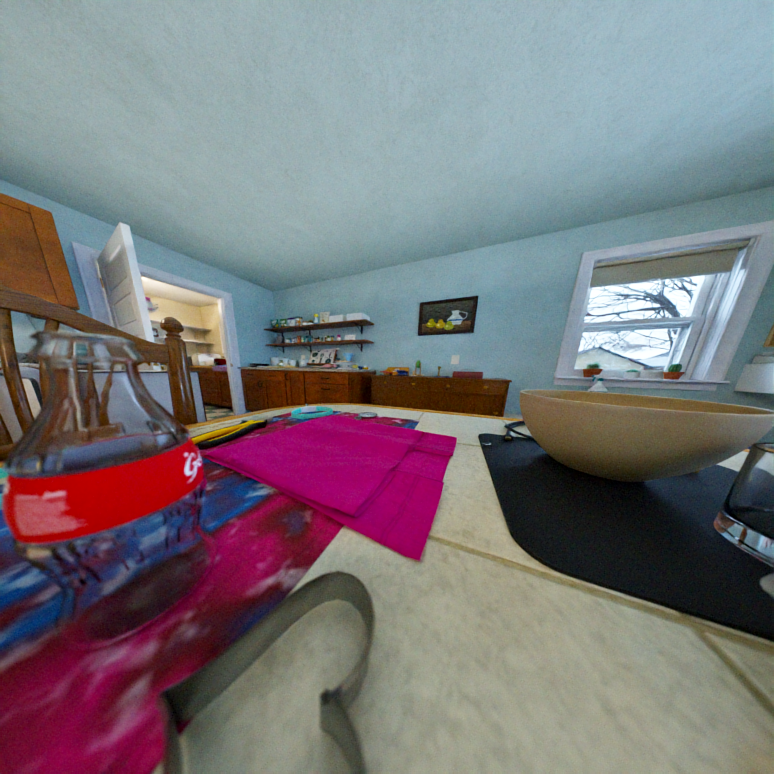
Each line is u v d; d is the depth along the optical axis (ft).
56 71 2.426
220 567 0.371
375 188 3.907
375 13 1.985
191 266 6.607
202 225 5.038
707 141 3.010
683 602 0.323
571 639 0.283
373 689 0.235
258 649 0.253
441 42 2.152
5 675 0.238
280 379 7.372
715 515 0.527
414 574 0.368
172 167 3.575
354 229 5.069
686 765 0.193
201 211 4.581
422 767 0.189
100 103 2.716
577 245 4.894
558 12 1.959
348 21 2.034
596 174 3.543
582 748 0.201
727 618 0.303
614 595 0.343
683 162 3.313
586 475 0.720
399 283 6.856
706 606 0.318
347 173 3.618
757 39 2.091
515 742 0.203
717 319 4.324
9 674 0.239
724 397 4.399
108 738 0.199
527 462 0.814
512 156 3.276
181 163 3.501
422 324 6.763
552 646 0.275
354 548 0.419
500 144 3.106
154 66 2.368
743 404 4.309
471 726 0.212
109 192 4.124
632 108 2.654
